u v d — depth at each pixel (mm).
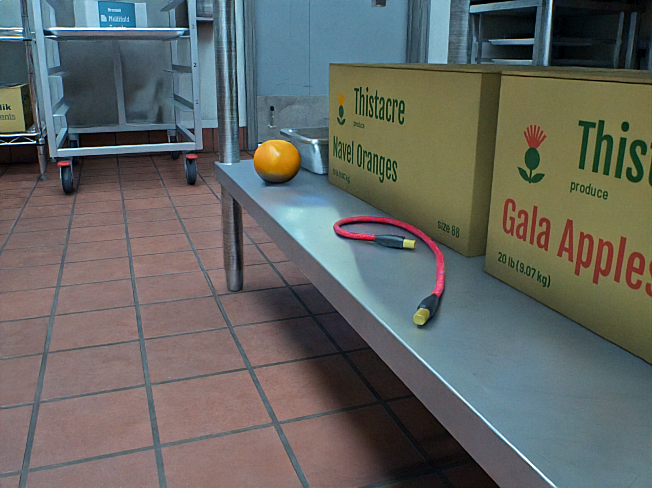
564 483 287
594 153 427
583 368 395
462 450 718
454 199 623
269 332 1024
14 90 2198
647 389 369
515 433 326
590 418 339
